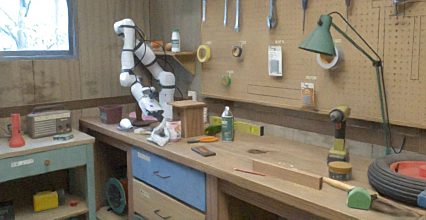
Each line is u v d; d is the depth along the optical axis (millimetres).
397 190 1170
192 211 1712
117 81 2797
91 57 2649
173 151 1781
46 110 2472
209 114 2488
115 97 2794
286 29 1925
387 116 1553
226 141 1941
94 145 2602
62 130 2398
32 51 2416
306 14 1829
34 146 2108
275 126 2073
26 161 2060
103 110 2740
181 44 2660
